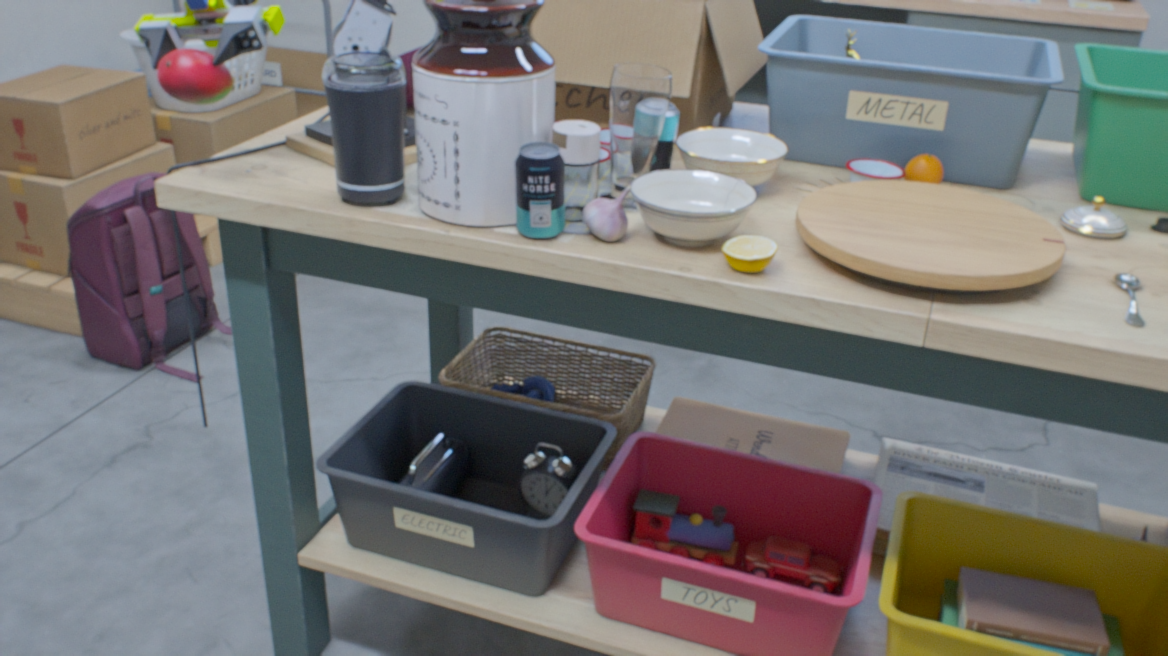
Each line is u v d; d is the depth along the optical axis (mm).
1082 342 1046
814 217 1223
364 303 3007
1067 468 2375
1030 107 1381
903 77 1417
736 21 1588
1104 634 1392
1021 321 1084
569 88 1579
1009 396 1155
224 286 3076
